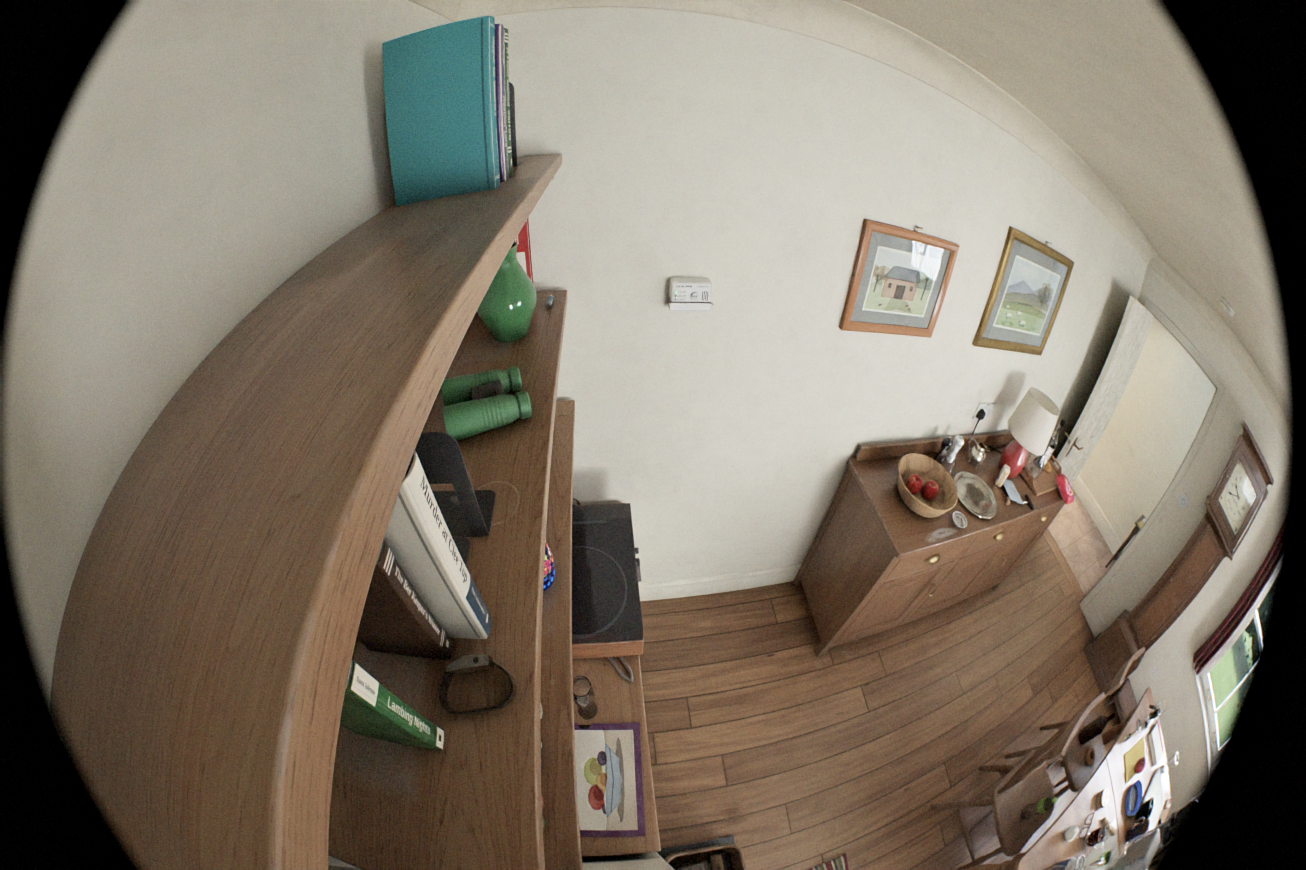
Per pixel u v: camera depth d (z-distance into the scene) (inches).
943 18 16.82
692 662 73.15
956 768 49.54
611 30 27.29
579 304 44.22
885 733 59.00
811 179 37.52
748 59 29.65
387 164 19.22
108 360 3.33
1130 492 72.13
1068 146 26.93
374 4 12.11
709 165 36.34
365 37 12.73
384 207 19.83
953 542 51.19
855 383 55.01
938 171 36.16
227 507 3.89
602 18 26.43
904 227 40.92
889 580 56.07
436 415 26.70
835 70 29.91
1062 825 16.33
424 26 18.86
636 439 56.83
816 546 75.70
